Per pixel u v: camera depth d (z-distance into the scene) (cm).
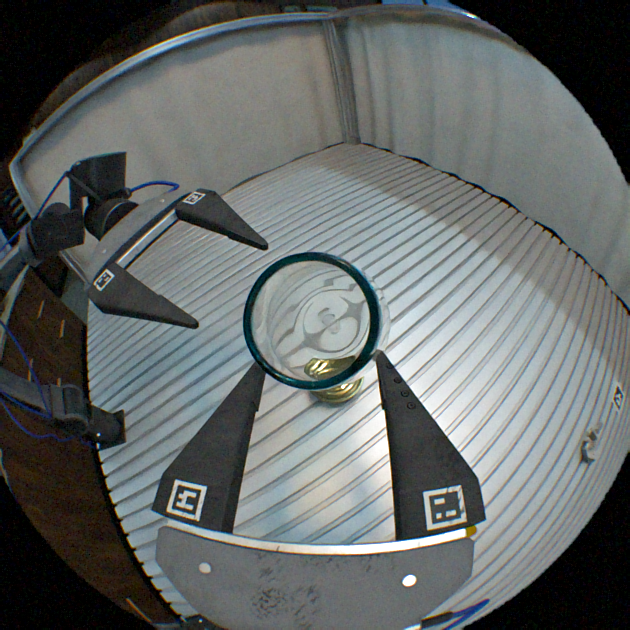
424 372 40.3
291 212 73.6
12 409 56.6
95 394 49.1
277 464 36.1
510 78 30.6
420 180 74.6
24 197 38.1
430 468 9.7
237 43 51.4
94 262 18.6
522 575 12.7
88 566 34.2
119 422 42.9
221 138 78.1
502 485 27.4
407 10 29.1
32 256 17.4
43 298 125.9
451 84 49.1
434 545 7.1
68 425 29.7
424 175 76.4
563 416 28.6
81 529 54.3
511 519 22.5
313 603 5.3
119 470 37.6
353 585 5.9
